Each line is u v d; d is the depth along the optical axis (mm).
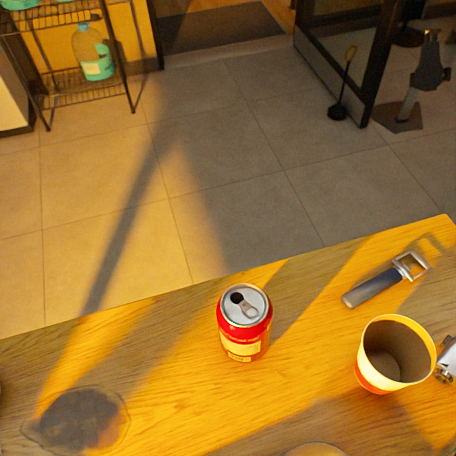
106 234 1822
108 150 2154
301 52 2628
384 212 1863
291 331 548
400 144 2134
